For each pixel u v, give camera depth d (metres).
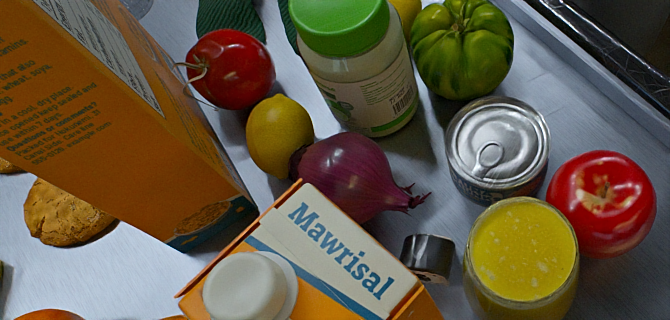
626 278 0.421
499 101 0.448
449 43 0.440
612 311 0.411
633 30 1.383
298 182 0.223
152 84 0.366
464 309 0.417
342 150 0.395
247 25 0.536
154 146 0.339
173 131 0.344
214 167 0.393
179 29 0.544
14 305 0.433
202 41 0.445
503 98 0.447
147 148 0.336
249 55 0.451
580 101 0.489
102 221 0.450
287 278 0.203
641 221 0.371
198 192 0.396
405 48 0.419
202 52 0.443
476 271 0.328
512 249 0.332
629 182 0.383
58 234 0.442
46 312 0.384
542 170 0.425
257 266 0.194
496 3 0.541
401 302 0.201
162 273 0.439
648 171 0.458
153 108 0.331
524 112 0.442
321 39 0.366
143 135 0.327
